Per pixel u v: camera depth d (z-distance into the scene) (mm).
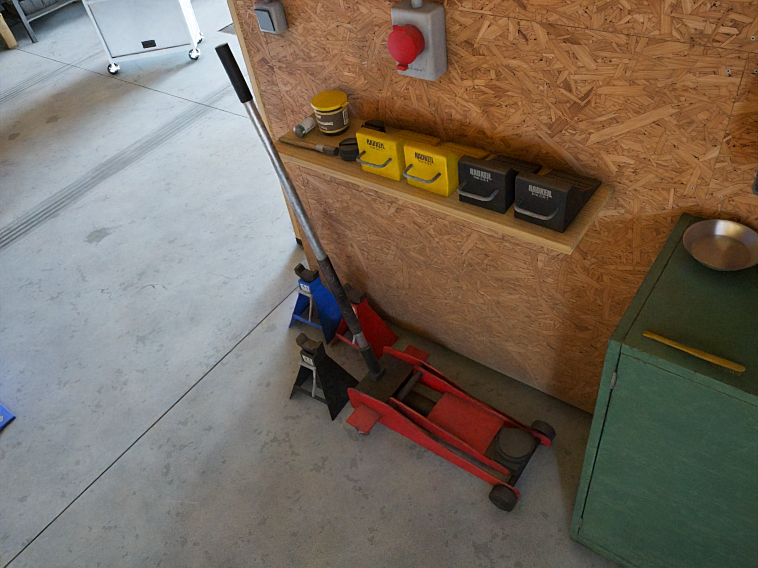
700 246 1264
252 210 3100
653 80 1217
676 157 1291
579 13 1219
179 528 1953
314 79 1793
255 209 3103
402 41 1382
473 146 1599
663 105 1237
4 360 2576
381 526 1875
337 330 2338
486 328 2075
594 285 1660
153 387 2372
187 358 2455
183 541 1921
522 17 1294
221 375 2372
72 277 2905
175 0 4199
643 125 1289
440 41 1418
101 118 4022
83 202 3346
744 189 1249
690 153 1267
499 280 1878
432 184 1477
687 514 1350
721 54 1115
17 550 1969
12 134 4021
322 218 2239
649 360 1117
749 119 1158
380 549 1827
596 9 1194
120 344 2556
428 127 1649
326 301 2393
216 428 2202
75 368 2493
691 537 1397
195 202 3213
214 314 2611
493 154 1573
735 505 1235
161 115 3946
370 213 2047
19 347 2619
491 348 2132
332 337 2430
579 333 1817
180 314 2637
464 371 2241
